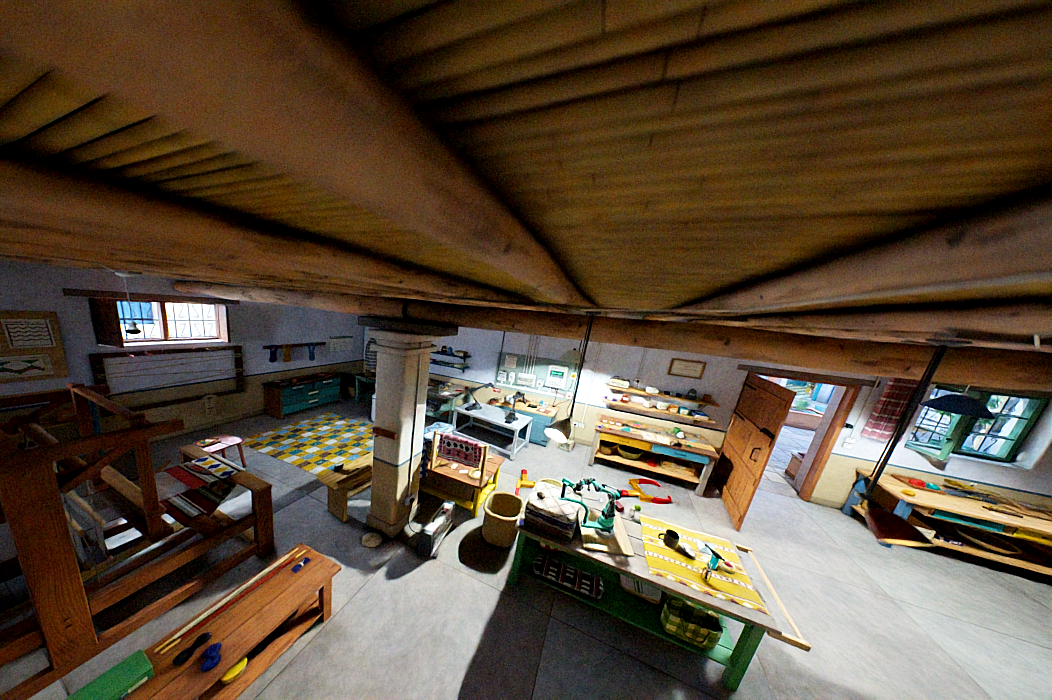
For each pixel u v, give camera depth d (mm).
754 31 137
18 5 78
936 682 1575
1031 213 223
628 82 168
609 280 941
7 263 2249
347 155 155
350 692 1319
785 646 1689
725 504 2994
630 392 3813
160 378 3168
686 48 148
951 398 1867
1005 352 933
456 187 231
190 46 95
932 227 306
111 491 1677
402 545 2151
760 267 578
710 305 976
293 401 4221
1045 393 2459
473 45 153
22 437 2474
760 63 156
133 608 1577
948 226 287
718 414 3453
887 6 121
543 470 3384
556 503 1813
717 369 3384
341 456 3278
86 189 360
